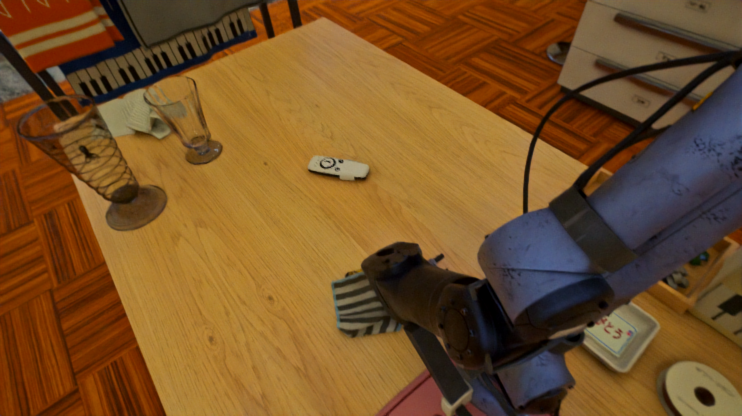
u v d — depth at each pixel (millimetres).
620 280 288
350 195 690
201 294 580
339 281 574
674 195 193
